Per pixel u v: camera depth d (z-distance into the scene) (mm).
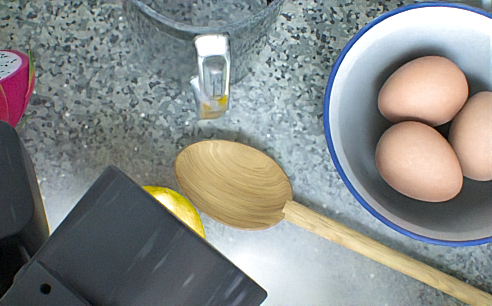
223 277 312
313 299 674
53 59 705
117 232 310
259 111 706
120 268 307
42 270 301
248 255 679
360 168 668
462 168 663
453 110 667
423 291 681
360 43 665
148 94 703
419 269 669
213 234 681
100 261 309
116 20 716
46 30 710
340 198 694
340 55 657
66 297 299
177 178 676
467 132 656
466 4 673
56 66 704
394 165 648
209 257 309
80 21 714
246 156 687
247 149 684
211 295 312
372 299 677
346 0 732
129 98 702
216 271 310
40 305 299
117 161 690
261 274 676
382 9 733
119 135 694
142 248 307
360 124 689
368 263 684
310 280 677
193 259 308
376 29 668
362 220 691
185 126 699
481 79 699
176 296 308
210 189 683
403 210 666
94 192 325
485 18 674
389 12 667
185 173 679
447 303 680
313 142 703
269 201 682
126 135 695
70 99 699
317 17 727
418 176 645
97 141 692
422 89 660
